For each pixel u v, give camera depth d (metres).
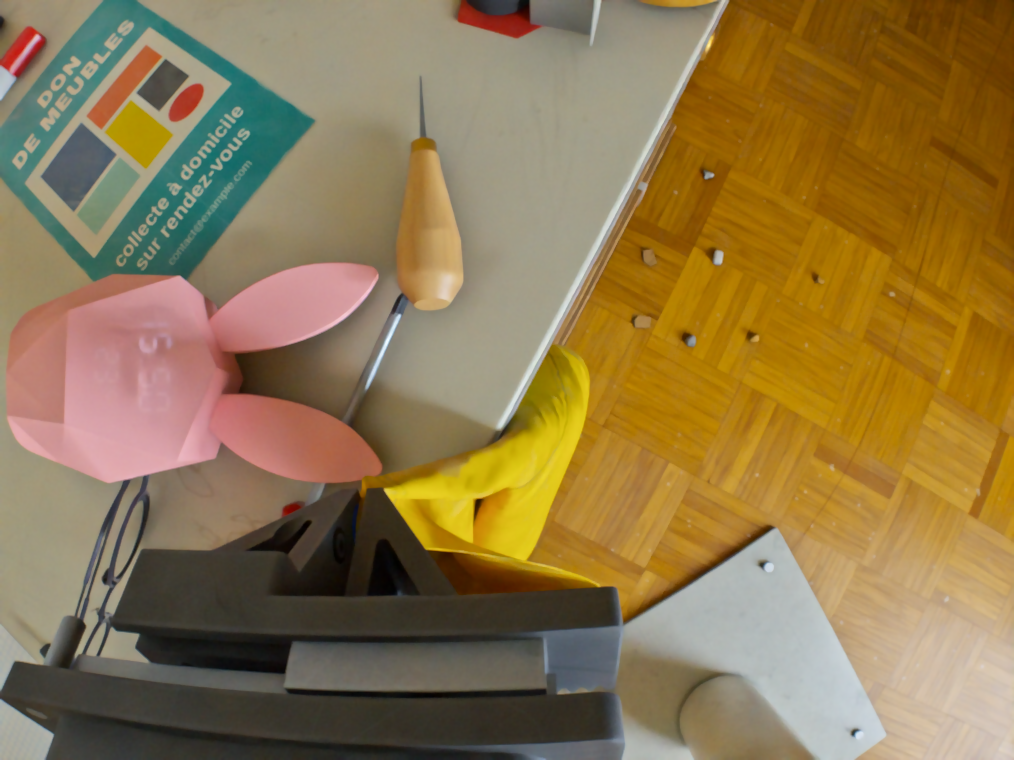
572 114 0.297
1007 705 0.893
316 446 0.268
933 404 0.980
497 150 0.297
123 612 0.092
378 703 0.078
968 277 0.999
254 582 0.096
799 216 1.039
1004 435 0.959
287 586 0.099
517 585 0.253
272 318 0.272
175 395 0.236
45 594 0.290
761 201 1.048
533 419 0.314
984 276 0.996
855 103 1.055
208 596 0.094
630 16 0.301
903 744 0.908
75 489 0.296
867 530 0.966
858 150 1.044
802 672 0.935
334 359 0.292
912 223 1.020
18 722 0.282
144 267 0.306
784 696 0.932
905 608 0.942
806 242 1.033
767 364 1.015
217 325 0.267
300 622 0.090
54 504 0.296
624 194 0.291
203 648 0.097
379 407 0.287
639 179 0.852
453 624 0.087
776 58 1.078
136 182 0.313
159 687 0.081
